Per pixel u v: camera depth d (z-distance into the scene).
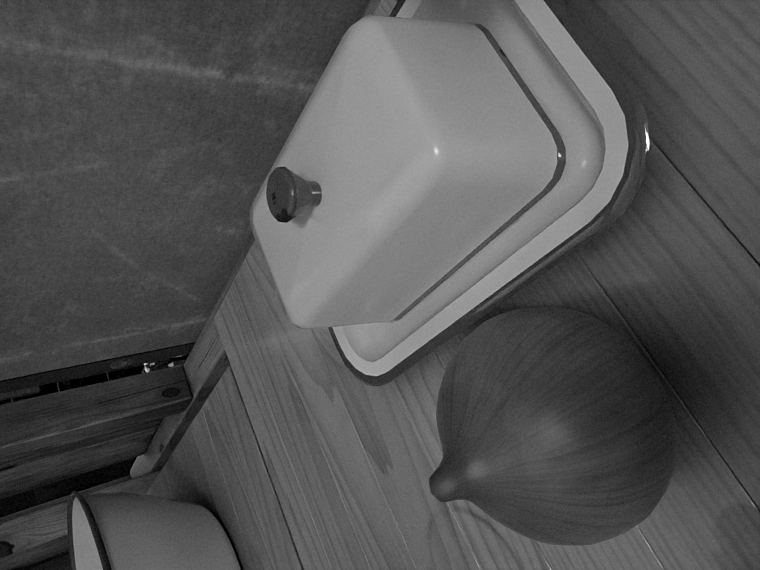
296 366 0.356
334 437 0.328
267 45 0.317
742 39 0.143
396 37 0.171
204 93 0.327
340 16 0.322
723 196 0.151
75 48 0.268
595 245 0.182
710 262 0.155
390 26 0.173
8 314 0.429
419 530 0.274
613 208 0.160
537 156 0.176
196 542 0.455
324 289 0.209
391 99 0.165
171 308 0.539
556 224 0.176
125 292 0.477
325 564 0.356
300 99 0.367
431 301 0.244
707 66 0.150
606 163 0.161
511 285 0.192
